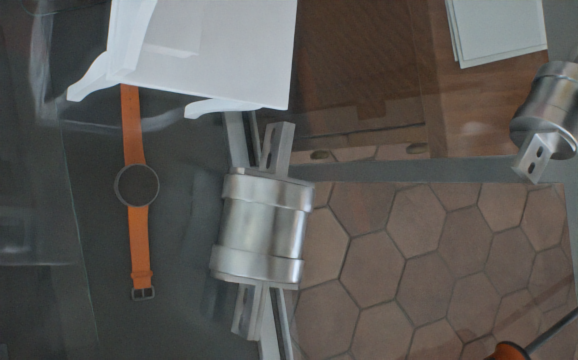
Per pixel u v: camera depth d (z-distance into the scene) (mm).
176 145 669
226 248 188
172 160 667
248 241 187
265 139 206
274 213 188
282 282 187
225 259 188
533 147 254
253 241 187
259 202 187
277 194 187
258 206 188
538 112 249
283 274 187
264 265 185
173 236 667
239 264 185
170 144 666
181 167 671
